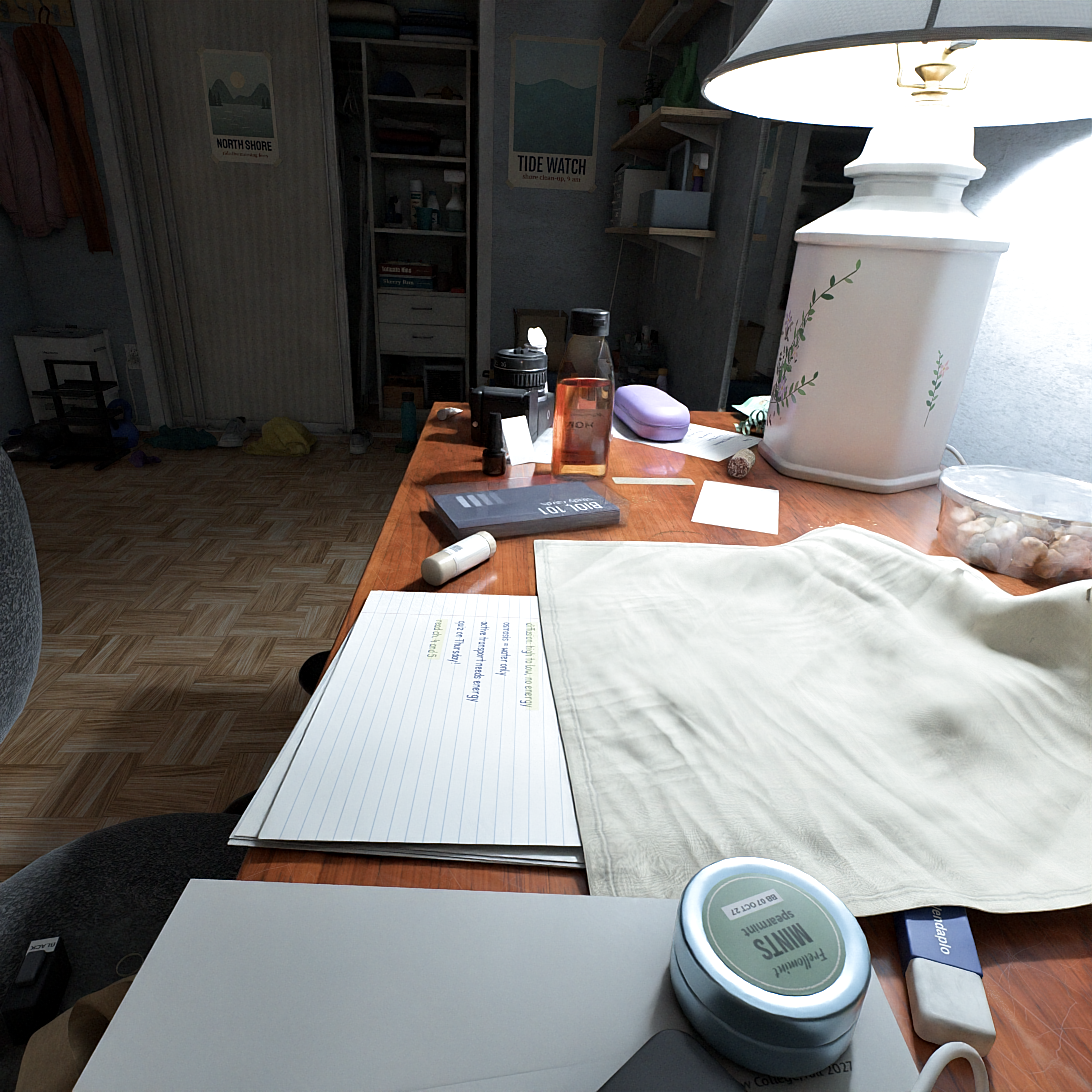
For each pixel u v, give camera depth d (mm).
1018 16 491
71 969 551
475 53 3265
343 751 332
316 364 3410
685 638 438
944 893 265
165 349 3382
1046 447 814
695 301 2325
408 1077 182
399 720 354
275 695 1592
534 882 276
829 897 208
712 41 2197
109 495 2649
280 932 217
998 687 380
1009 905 266
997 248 670
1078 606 385
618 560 551
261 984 202
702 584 516
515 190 3114
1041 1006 241
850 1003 178
